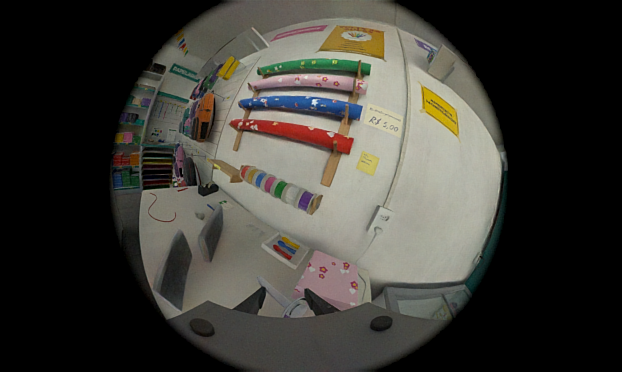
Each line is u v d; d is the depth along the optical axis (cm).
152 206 17.0
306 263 37.8
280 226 53.5
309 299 6.5
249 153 57.9
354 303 16.1
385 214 34.7
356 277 25.5
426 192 31.3
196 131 51.9
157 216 16.8
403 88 30.1
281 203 52.4
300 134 39.8
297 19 36.3
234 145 60.1
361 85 31.1
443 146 26.1
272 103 44.2
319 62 35.4
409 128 31.7
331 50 38.7
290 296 22.0
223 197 59.9
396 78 30.2
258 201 57.1
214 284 15.2
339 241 44.5
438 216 28.4
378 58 30.8
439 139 26.7
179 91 76.7
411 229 33.8
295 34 44.5
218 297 12.5
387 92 33.6
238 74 62.6
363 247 41.2
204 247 19.8
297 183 49.3
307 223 48.8
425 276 27.4
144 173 50.7
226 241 32.3
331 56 39.5
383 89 34.0
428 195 30.9
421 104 27.9
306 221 48.9
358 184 41.4
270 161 53.3
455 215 23.4
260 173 45.1
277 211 53.4
